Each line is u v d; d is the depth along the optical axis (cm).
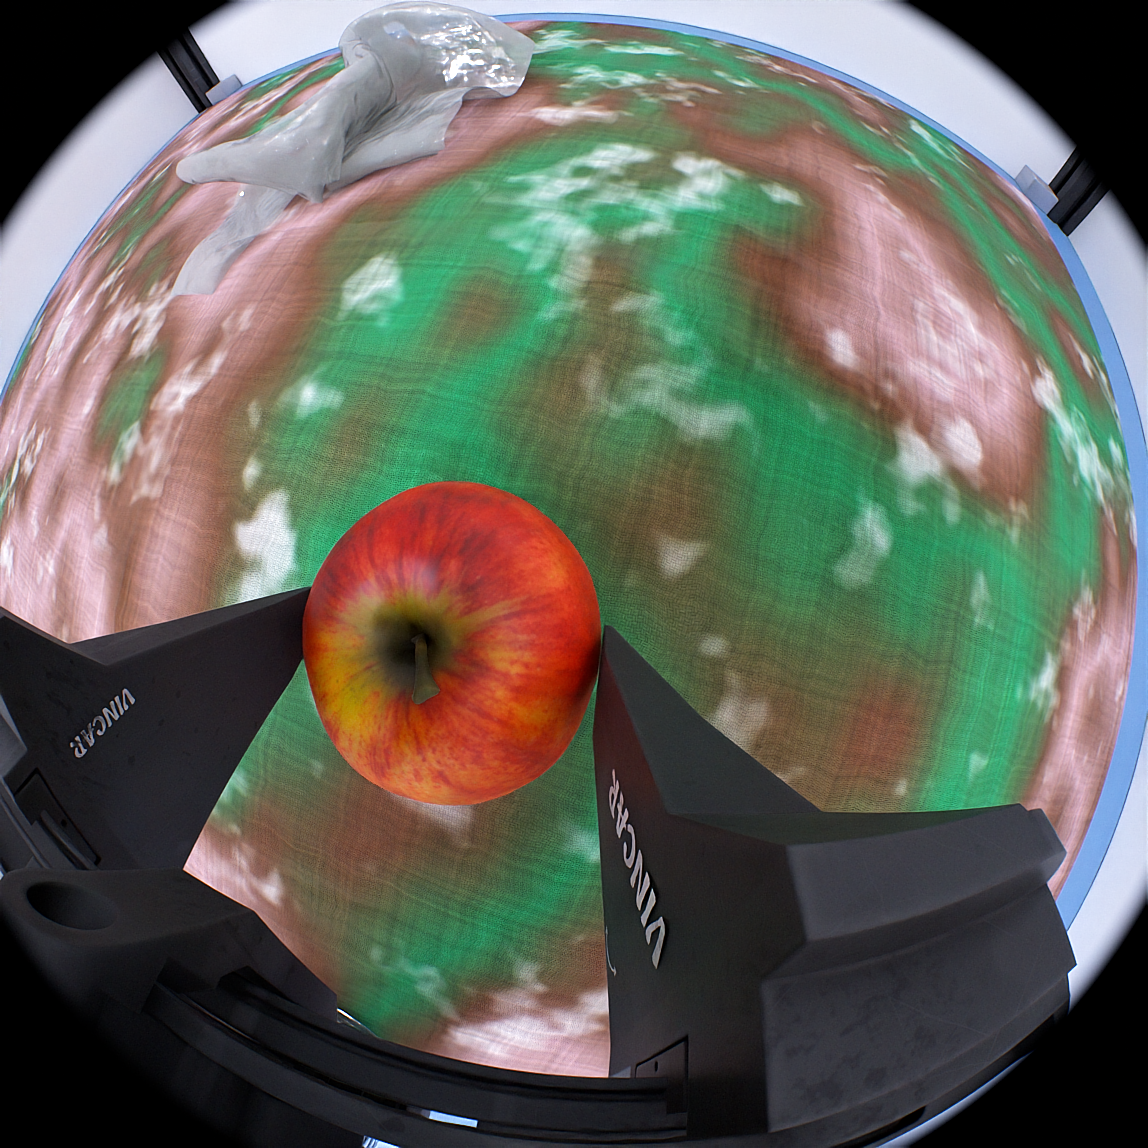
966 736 12.2
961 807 11.8
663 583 13.4
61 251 19.3
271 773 13.2
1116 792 10.4
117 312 17.2
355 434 14.5
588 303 14.6
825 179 15.5
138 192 21.3
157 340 16.2
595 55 18.1
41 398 17.4
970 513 13.2
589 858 12.5
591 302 14.6
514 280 14.9
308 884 12.6
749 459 13.8
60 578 14.9
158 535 14.6
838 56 16.5
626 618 13.3
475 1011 11.8
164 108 17.9
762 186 15.4
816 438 13.7
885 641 12.8
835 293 14.4
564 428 14.1
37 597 14.9
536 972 12.0
